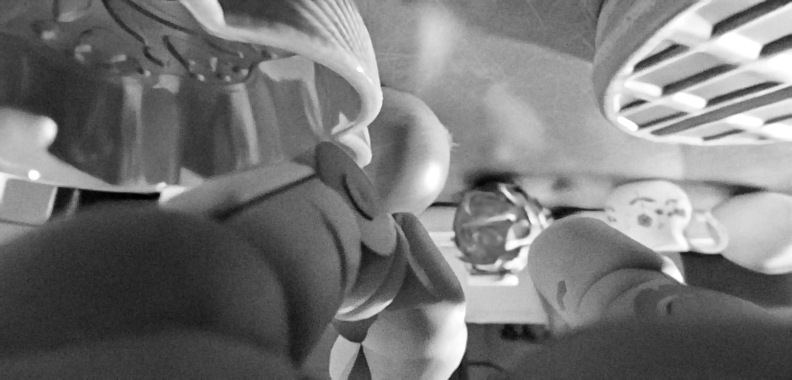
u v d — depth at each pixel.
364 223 0.065
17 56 0.184
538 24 0.178
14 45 0.183
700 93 0.162
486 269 0.386
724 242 0.407
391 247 0.071
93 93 0.208
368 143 0.165
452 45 0.191
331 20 0.098
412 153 0.192
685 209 0.405
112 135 0.215
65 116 0.202
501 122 0.277
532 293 0.770
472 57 0.201
